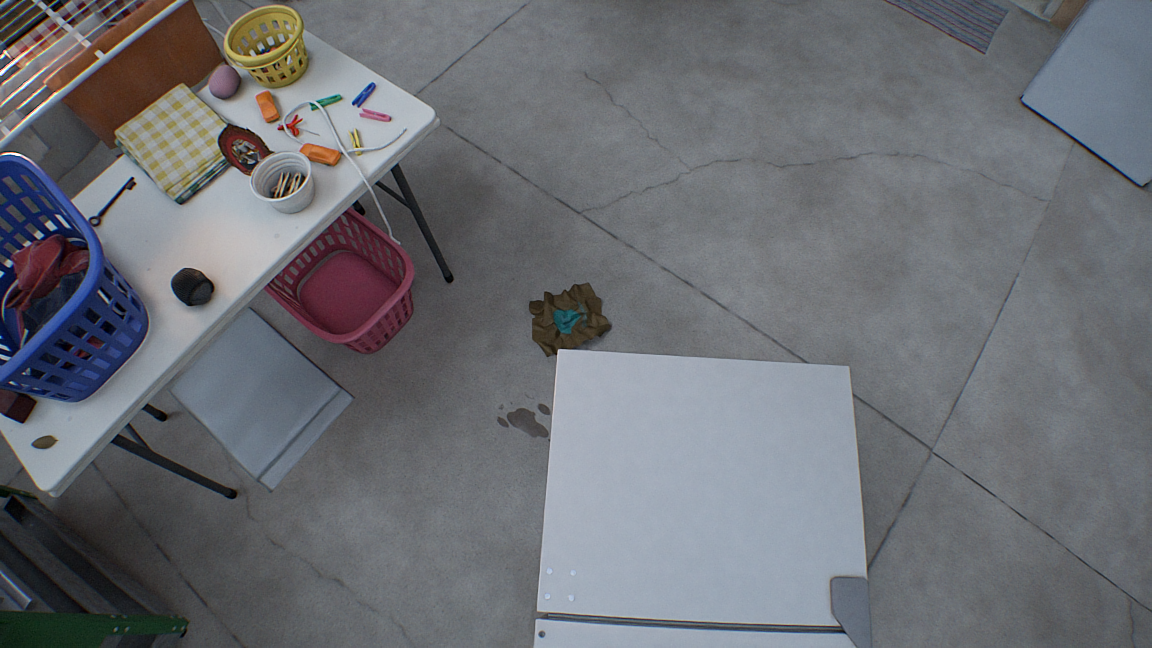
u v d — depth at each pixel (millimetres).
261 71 1367
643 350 1939
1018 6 2622
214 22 2618
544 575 882
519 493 1766
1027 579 1627
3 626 955
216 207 1294
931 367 1899
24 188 1137
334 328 1979
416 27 2550
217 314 1189
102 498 1761
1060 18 2536
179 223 1279
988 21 2565
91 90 1310
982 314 1972
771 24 2533
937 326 1956
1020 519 1698
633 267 2058
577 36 2507
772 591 866
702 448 953
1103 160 2245
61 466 1064
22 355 897
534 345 1951
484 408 1870
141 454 1330
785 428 963
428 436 1837
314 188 1293
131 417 1136
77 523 1729
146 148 1337
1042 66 2232
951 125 2306
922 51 2476
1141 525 1670
